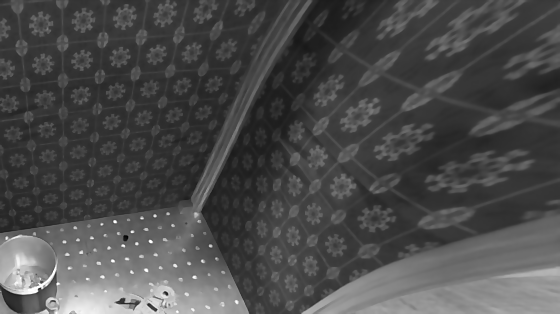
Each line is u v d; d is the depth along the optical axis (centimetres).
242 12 70.8
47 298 101.5
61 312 107.1
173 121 93.2
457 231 55.5
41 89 78.9
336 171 67.1
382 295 59.8
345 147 65.0
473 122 54.4
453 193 55.4
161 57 76.2
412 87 58.3
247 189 97.1
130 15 67.1
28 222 120.5
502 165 53.1
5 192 105.9
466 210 54.8
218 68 80.5
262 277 96.7
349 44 65.0
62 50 71.6
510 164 52.8
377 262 62.8
